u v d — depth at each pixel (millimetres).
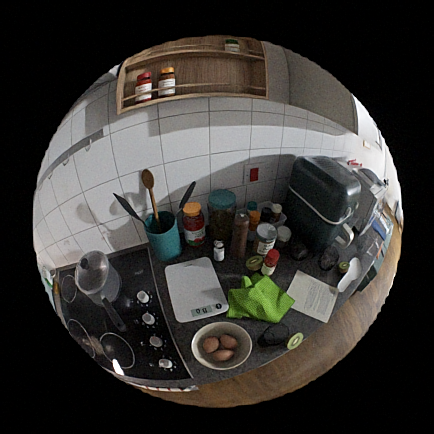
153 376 270
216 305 470
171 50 225
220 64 329
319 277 536
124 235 606
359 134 280
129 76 252
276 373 794
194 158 535
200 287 517
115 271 518
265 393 592
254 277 557
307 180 529
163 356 342
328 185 453
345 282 489
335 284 501
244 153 591
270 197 793
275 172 705
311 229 579
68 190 380
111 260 585
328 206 472
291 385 592
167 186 561
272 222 694
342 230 586
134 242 648
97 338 320
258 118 512
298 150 670
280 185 768
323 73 216
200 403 504
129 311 442
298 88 406
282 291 507
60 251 477
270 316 434
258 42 199
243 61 331
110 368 216
